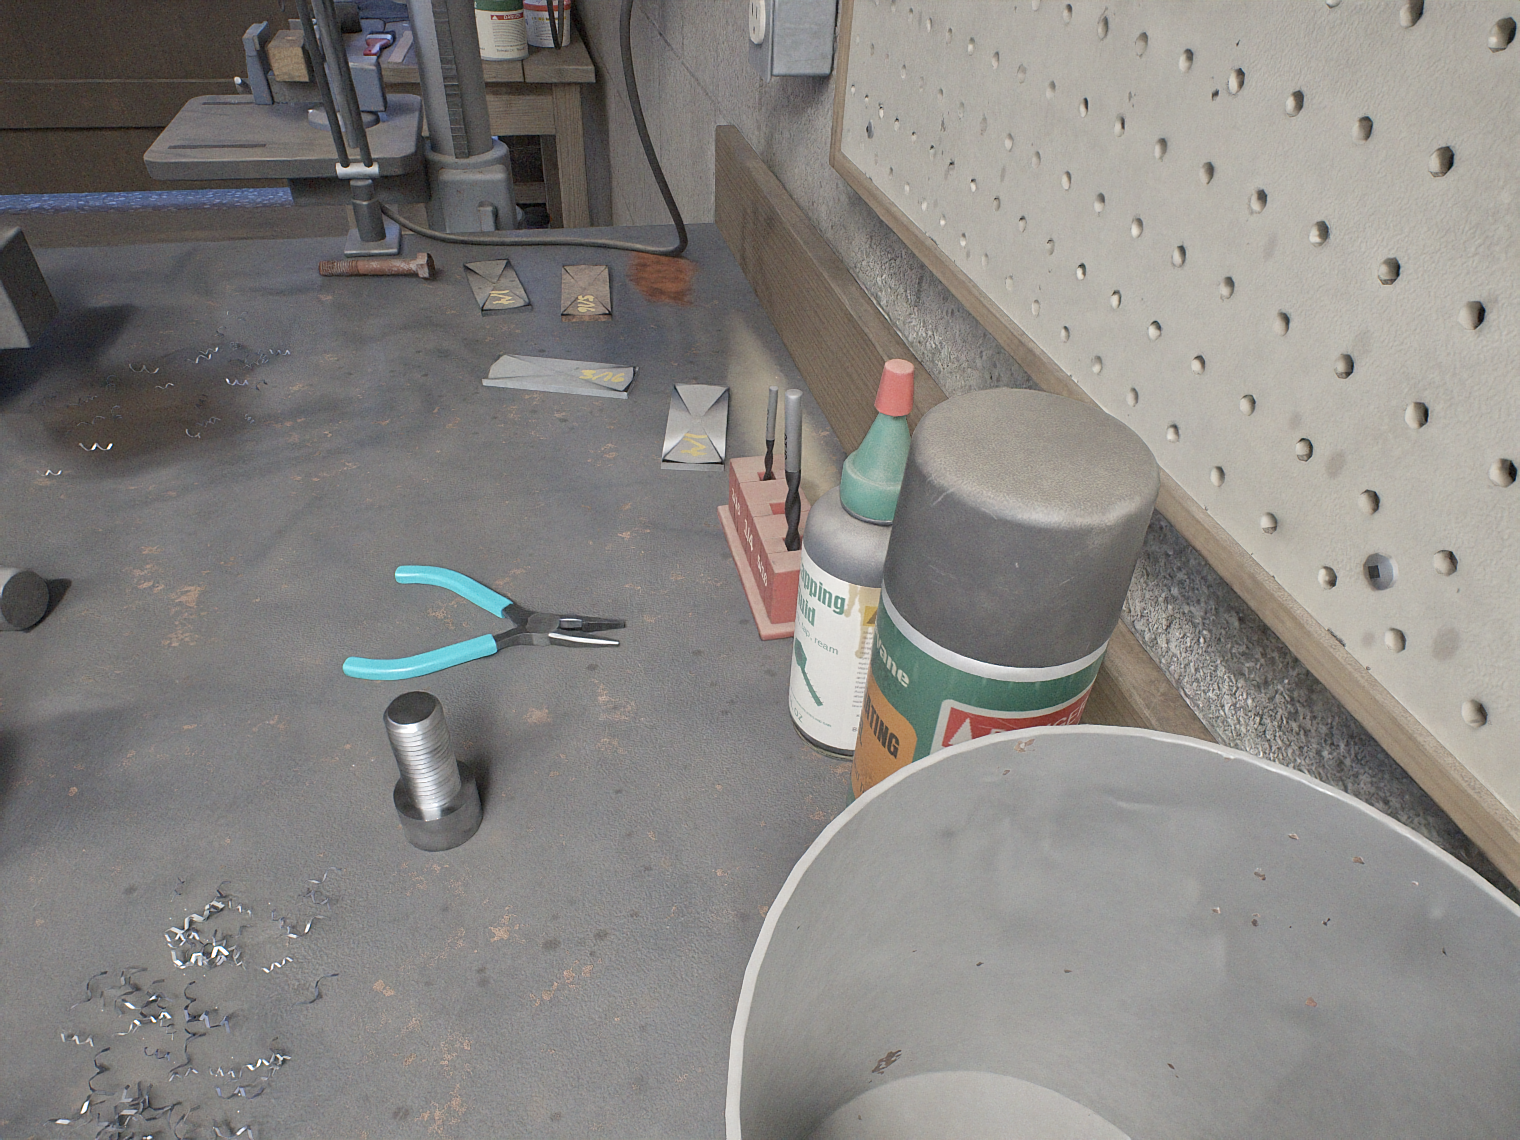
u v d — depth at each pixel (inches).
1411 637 9.32
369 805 14.98
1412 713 9.41
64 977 12.64
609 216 92.09
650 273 31.79
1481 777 8.77
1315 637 10.32
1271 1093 9.47
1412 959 7.65
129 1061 11.87
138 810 14.70
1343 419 9.79
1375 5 8.88
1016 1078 12.05
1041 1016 11.01
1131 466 9.02
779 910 6.55
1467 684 8.80
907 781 7.57
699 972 13.13
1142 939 9.62
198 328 27.17
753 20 25.91
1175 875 8.91
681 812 15.17
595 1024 12.51
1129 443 9.35
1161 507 12.63
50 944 12.98
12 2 115.62
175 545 19.66
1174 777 8.19
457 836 14.31
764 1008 6.98
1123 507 8.58
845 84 22.56
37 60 119.70
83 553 19.32
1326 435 10.03
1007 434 9.36
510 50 78.02
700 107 44.27
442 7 40.27
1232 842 8.37
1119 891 9.30
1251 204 10.68
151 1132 11.27
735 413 24.98
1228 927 8.94
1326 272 9.78
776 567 17.59
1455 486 8.68
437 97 42.83
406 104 46.45
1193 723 12.45
